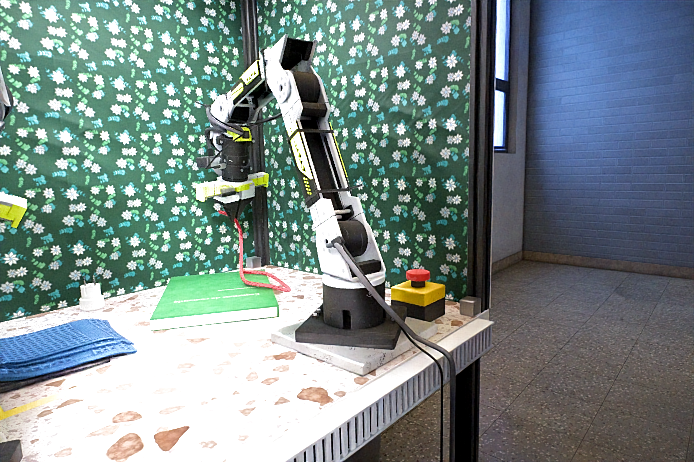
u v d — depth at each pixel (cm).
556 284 372.1
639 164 391.2
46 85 80.9
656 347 242.3
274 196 115.1
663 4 366.1
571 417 178.2
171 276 101.9
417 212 86.5
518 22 417.7
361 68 91.1
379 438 146.7
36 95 79.9
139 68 93.0
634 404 186.4
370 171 92.9
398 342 60.9
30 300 81.7
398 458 156.0
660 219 386.2
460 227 80.7
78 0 83.7
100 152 88.6
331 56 96.1
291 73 68.7
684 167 370.6
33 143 80.1
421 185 85.1
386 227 92.0
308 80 69.9
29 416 47.6
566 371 217.3
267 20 108.3
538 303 323.2
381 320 64.1
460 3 75.3
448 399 194.3
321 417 46.5
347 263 57.2
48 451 41.5
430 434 169.4
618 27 388.6
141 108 94.0
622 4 384.6
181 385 53.6
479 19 71.2
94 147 87.7
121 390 52.8
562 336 261.0
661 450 156.5
